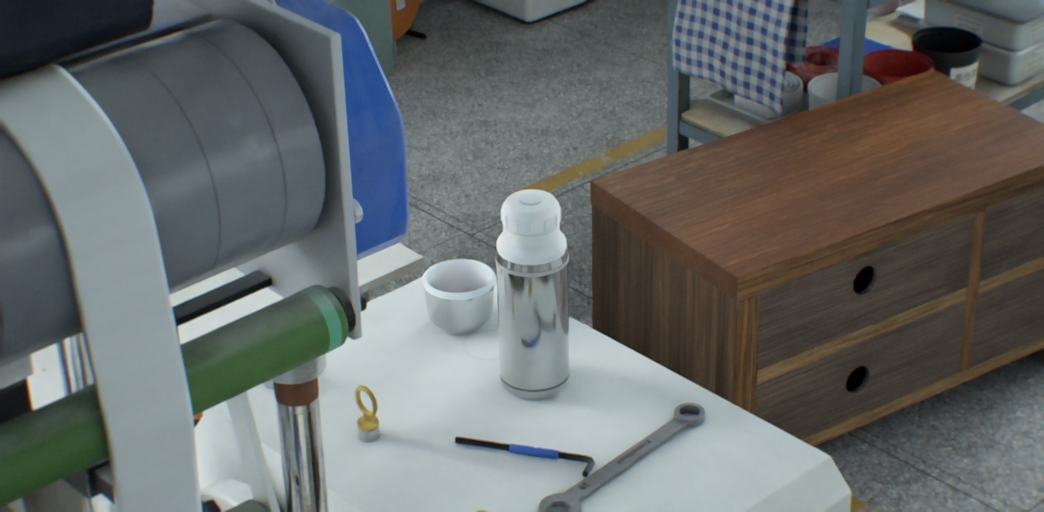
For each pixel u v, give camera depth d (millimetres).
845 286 3648
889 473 3806
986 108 4059
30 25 1403
